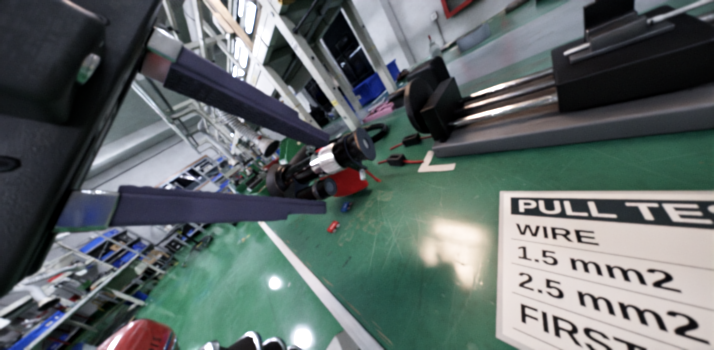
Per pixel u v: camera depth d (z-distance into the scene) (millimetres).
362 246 201
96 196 61
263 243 2301
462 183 188
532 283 101
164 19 1002
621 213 102
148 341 340
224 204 92
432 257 146
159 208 73
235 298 1678
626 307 79
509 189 153
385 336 123
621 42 130
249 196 103
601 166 127
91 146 69
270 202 112
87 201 59
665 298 75
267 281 1591
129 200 67
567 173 136
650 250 87
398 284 145
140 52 81
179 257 4903
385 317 132
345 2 730
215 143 2869
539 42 353
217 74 101
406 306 130
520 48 386
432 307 120
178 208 77
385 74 856
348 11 748
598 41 135
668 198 96
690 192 94
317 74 613
